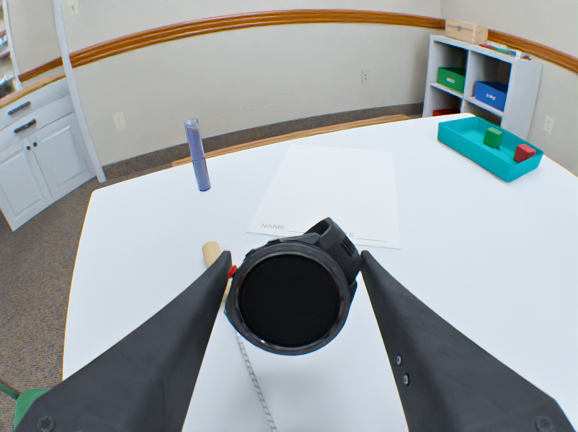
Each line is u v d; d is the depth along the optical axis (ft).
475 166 1.277
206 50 5.615
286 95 6.845
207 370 0.620
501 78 5.883
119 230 1.027
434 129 1.620
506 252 0.839
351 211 1.041
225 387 0.588
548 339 0.571
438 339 0.234
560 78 4.320
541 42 4.400
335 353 0.646
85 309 0.743
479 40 5.445
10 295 3.556
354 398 0.555
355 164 1.296
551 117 4.905
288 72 6.536
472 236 0.912
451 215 1.004
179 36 5.206
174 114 6.130
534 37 4.514
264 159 1.379
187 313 0.287
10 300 3.475
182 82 5.811
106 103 5.380
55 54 7.782
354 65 6.977
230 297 0.386
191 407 0.546
